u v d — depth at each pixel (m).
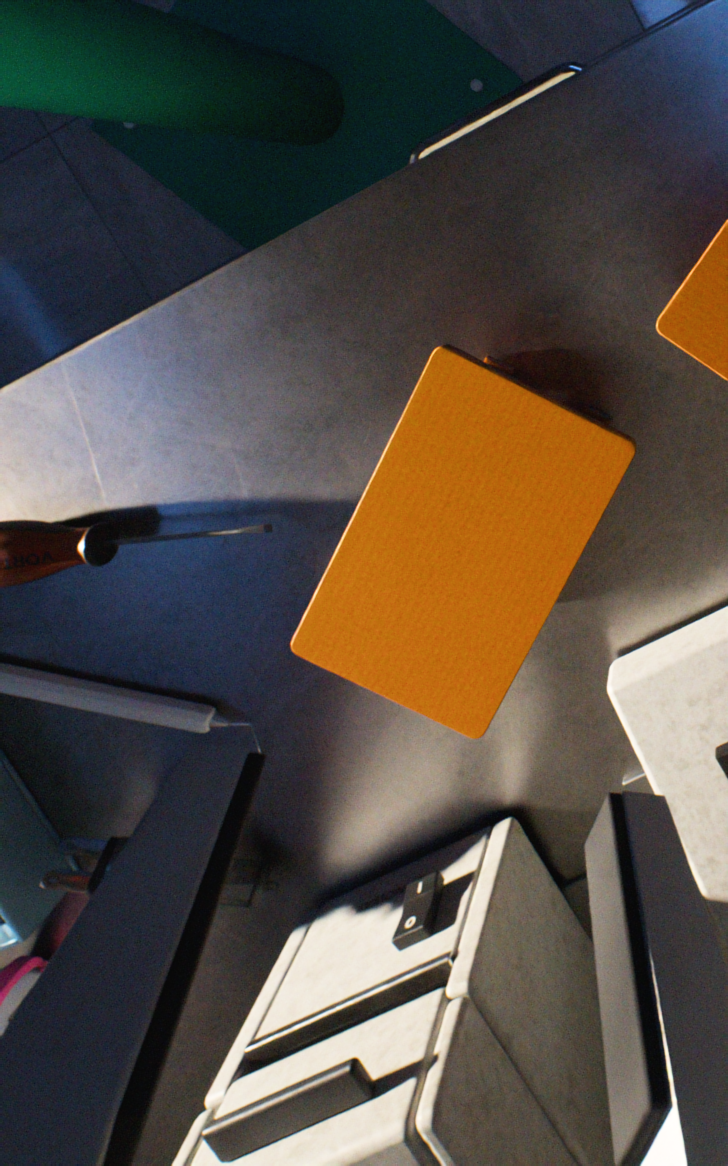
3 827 0.344
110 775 0.359
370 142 1.208
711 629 0.327
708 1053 0.075
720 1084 0.073
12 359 1.281
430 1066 0.257
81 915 0.068
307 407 0.332
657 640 0.341
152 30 0.769
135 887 0.071
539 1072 0.288
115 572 0.344
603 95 0.311
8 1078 0.057
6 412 0.334
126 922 0.068
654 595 0.342
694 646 0.323
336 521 0.339
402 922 0.314
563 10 1.189
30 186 1.239
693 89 0.310
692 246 0.320
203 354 0.329
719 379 0.328
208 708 0.348
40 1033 0.060
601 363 0.327
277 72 1.005
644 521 0.337
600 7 1.187
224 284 0.325
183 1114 0.386
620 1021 0.080
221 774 0.084
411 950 0.306
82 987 0.063
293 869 0.365
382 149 1.209
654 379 0.328
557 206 0.318
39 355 1.279
